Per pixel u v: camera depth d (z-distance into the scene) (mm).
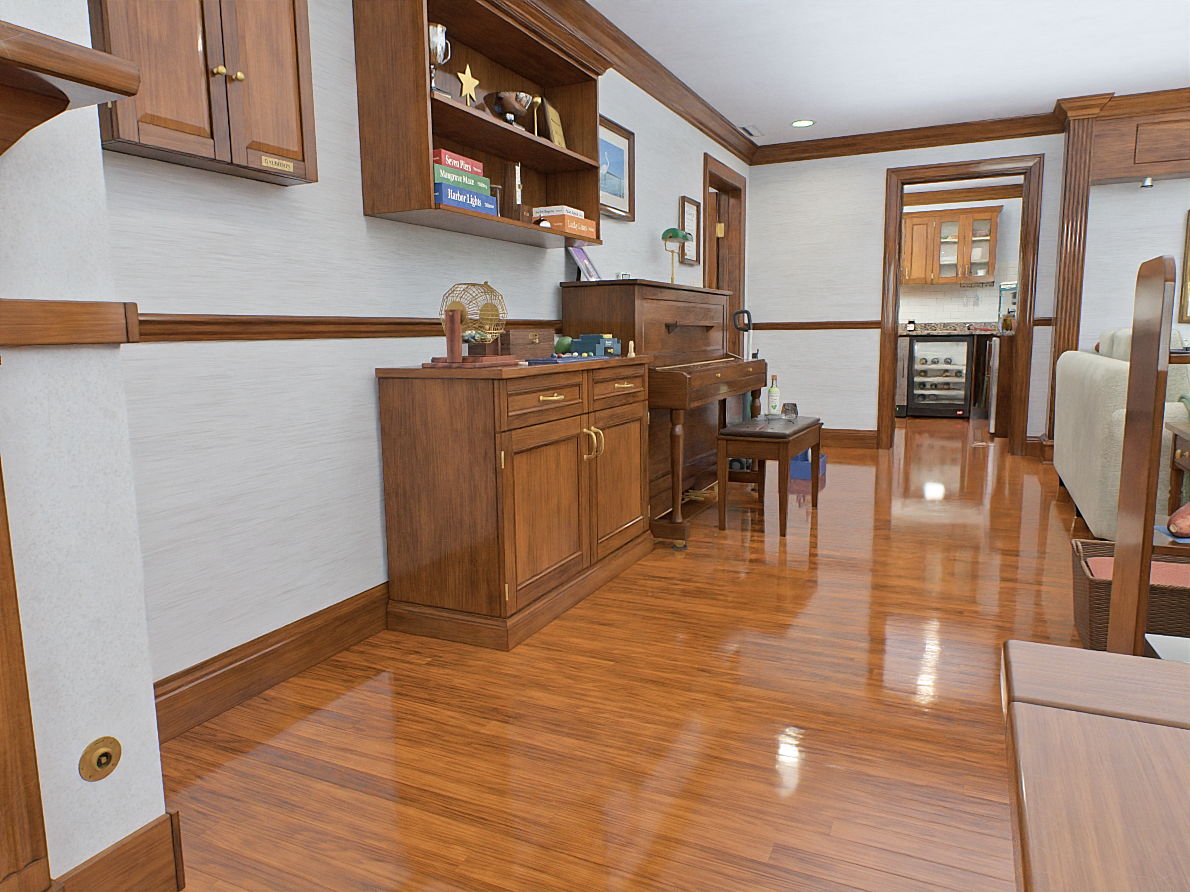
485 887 1398
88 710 1250
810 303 6473
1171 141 5116
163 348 1883
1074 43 4172
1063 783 355
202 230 1962
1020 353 5863
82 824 1250
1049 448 5531
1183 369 3157
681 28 3883
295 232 2230
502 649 2439
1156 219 5417
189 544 1971
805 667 2287
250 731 1964
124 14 1639
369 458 2550
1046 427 5764
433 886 1403
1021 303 5816
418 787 1710
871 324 6279
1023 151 5697
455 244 2915
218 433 2032
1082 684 452
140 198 1813
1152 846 312
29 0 1125
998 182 8182
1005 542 3574
